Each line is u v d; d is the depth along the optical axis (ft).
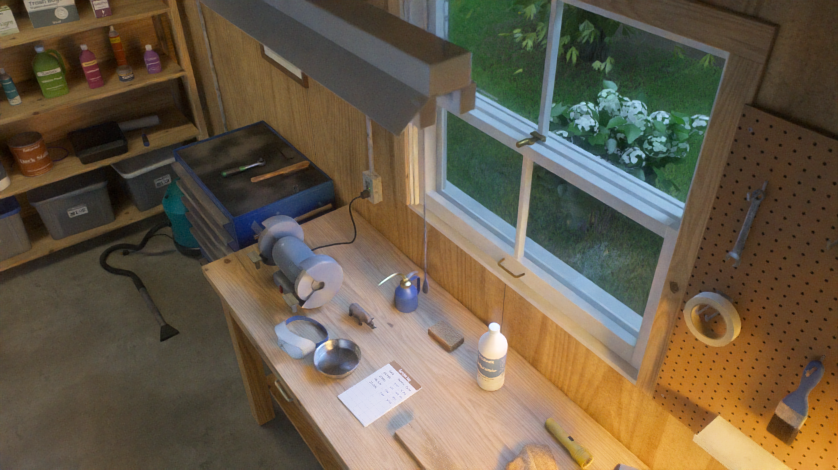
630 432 5.875
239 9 3.804
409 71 2.752
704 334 4.476
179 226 12.260
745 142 3.825
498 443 6.006
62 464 9.156
